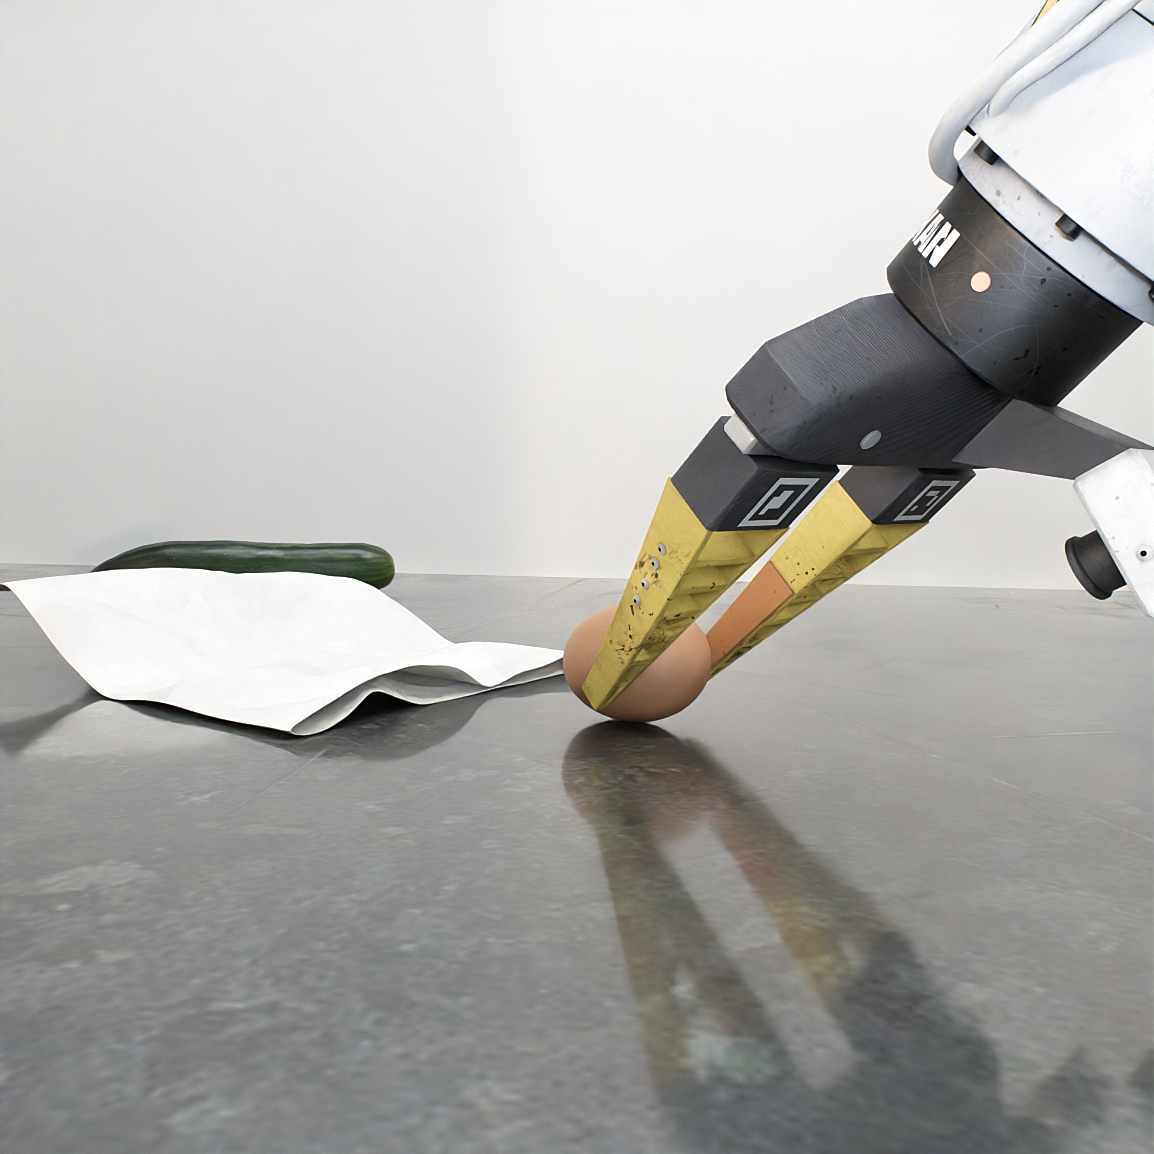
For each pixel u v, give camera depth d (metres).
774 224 0.873
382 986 0.175
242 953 0.186
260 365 0.930
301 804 0.270
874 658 0.507
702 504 0.264
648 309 0.890
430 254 0.905
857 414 0.244
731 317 0.884
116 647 0.420
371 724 0.357
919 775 0.305
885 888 0.220
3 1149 0.132
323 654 0.423
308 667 0.407
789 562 0.344
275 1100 0.143
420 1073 0.150
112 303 0.938
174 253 0.928
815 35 0.855
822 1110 0.142
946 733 0.357
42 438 0.958
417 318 0.911
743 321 0.883
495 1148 0.133
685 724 0.364
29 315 0.948
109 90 0.920
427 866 0.228
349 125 0.901
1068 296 0.237
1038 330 0.242
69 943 0.189
